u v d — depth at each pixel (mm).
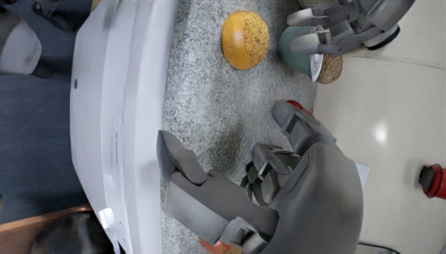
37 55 237
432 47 390
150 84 195
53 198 657
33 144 571
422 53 413
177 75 172
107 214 274
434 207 395
